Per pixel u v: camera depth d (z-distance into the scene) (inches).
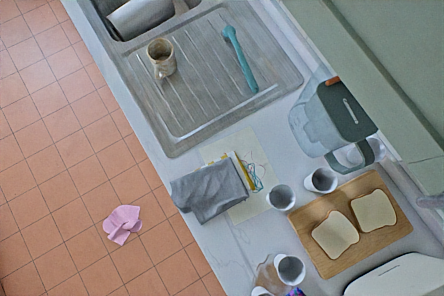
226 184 31.28
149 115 33.59
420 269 25.78
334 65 12.83
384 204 30.32
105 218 65.72
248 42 36.09
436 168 10.74
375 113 12.10
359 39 11.01
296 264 28.27
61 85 72.94
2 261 63.54
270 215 31.25
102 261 63.66
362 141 23.93
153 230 65.22
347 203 30.82
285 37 36.11
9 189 67.02
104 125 70.66
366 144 23.86
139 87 34.36
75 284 62.57
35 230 65.02
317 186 31.84
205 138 32.98
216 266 30.05
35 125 70.53
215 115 33.91
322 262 29.48
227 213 31.26
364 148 23.77
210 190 31.13
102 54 35.41
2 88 72.62
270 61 35.25
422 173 11.52
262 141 33.09
